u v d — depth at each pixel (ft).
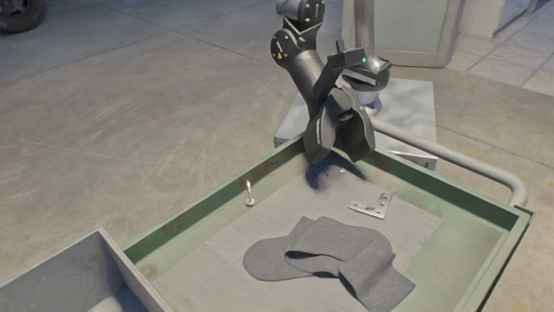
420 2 8.525
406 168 2.135
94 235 1.458
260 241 1.853
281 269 1.719
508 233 1.841
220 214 2.045
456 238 1.832
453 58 9.835
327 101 2.022
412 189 2.132
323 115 1.978
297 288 1.648
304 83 2.138
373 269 1.622
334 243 1.777
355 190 2.143
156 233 1.818
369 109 3.062
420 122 2.953
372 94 3.039
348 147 2.211
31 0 13.360
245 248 1.841
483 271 1.673
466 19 11.118
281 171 2.320
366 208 2.015
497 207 1.832
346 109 2.046
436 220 1.929
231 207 2.085
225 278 1.706
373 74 2.811
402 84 3.500
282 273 1.703
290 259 1.751
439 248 1.789
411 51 9.243
